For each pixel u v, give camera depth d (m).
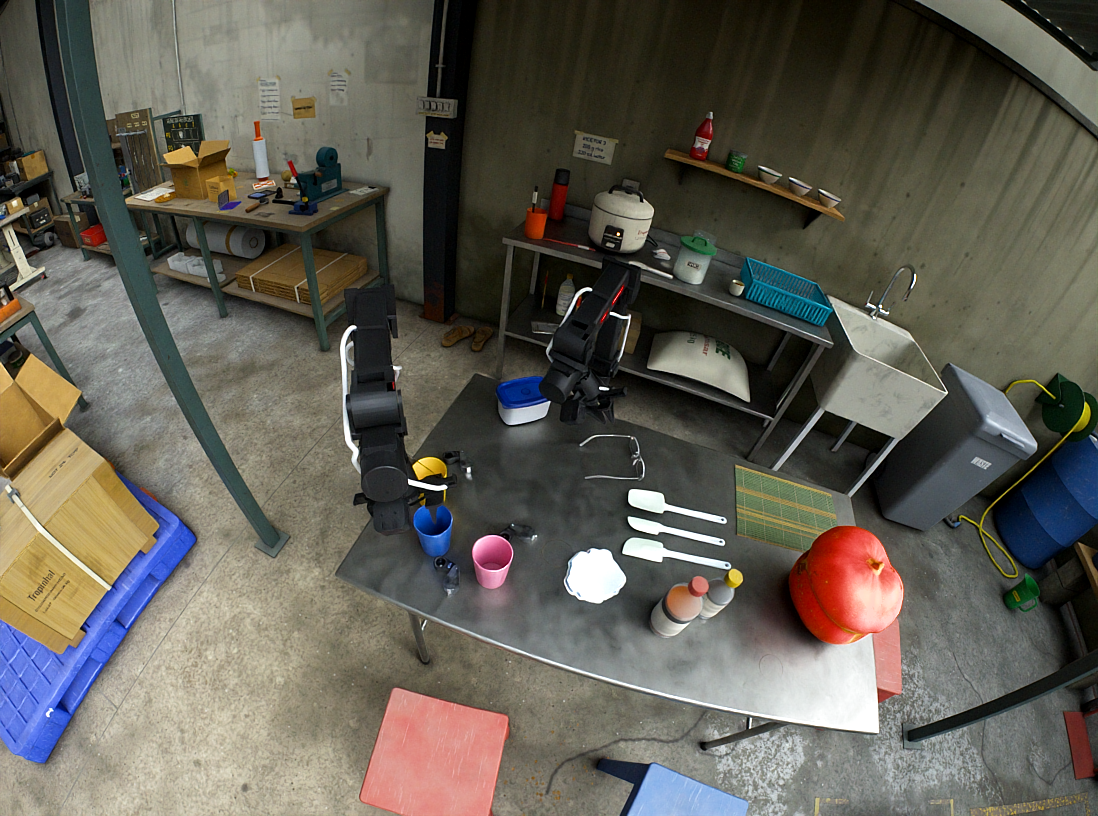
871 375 1.621
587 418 1.197
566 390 0.855
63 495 0.802
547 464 1.058
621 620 0.805
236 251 2.476
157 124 2.195
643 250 1.956
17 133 2.404
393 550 0.825
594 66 1.613
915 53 1.131
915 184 1.498
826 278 1.956
